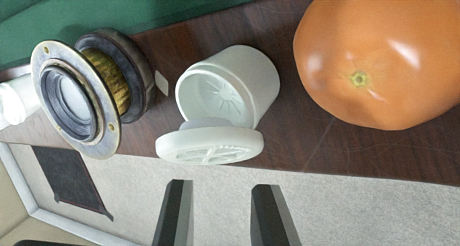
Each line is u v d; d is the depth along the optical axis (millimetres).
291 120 236
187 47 270
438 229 1017
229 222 1608
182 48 274
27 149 2880
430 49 131
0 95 453
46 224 2942
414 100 137
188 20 261
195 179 1650
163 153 204
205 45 259
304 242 1362
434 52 131
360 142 210
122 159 1999
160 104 315
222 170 1512
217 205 1618
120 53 298
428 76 133
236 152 201
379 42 137
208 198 1641
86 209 2569
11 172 3135
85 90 278
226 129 187
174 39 276
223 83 228
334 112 161
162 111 317
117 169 2075
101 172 2215
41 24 397
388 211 1090
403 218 1067
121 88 297
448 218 989
